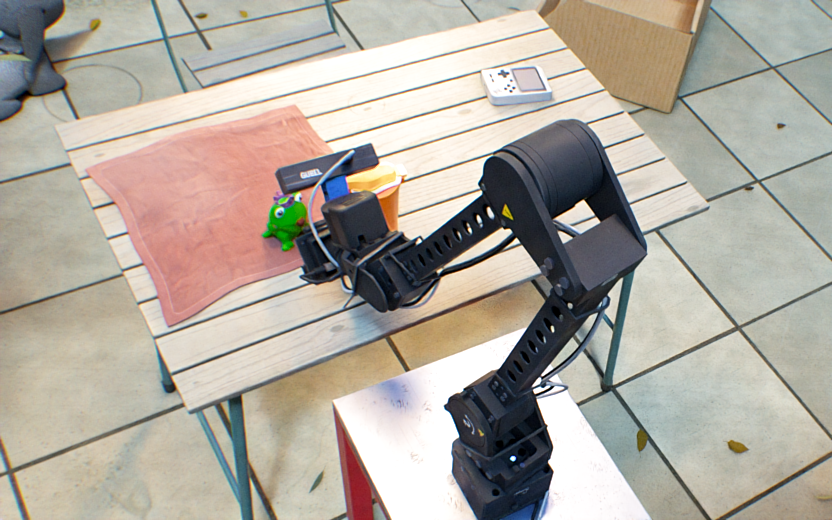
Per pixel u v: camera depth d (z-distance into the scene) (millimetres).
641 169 1597
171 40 2642
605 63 2731
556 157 700
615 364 2086
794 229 2612
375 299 1055
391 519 1110
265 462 1927
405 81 1629
